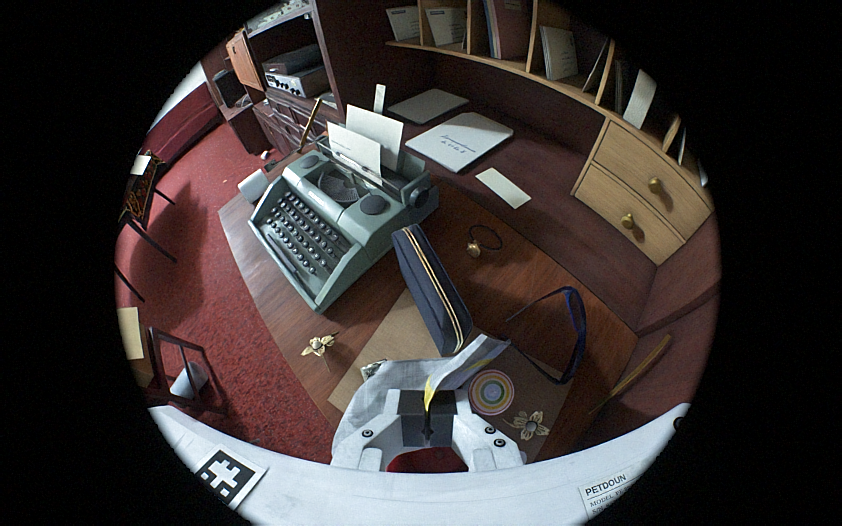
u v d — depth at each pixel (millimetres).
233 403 977
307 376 342
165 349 1109
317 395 328
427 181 395
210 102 2323
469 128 587
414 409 81
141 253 1586
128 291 1375
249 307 1231
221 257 1416
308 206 474
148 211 1093
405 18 460
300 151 602
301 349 362
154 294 1325
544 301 374
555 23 269
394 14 436
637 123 264
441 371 90
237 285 1303
